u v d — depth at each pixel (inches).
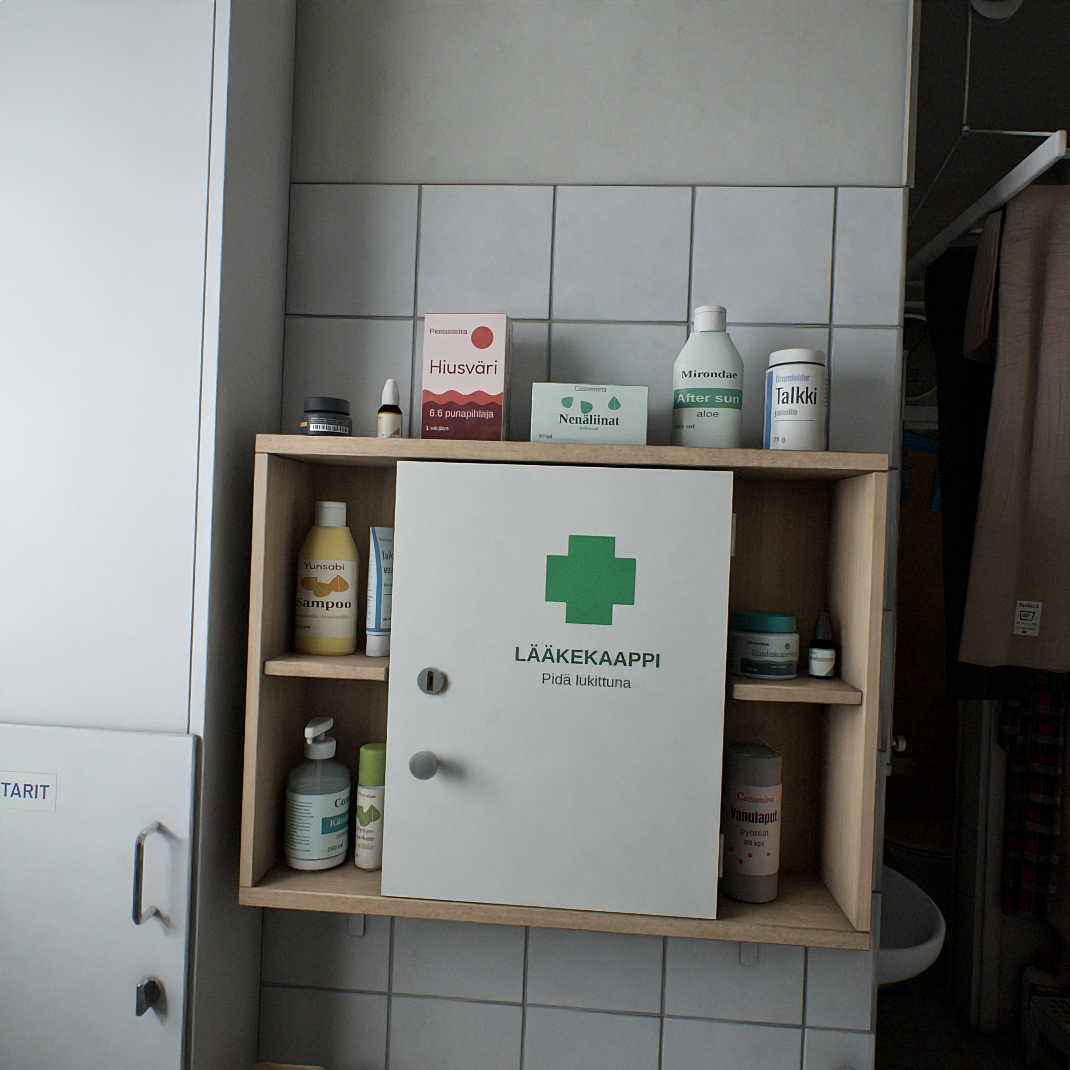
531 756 29.86
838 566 32.60
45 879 30.05
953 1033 104.84
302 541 34.56
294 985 36.25
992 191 39.38
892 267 34.27
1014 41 50.86
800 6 34.78
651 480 29.54
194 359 29.98
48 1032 30.04
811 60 34.74
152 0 30.09
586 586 29.70
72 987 29.98
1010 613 39.01
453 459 30.47
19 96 30.47
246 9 31.12
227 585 31.37
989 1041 103.42
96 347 30.25
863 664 29.25
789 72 34.81
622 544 29.62
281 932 36.21
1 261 30.53
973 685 46.82
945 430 47.35
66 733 29.99
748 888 30.90
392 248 35.83
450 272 35.65
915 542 148.66
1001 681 46.76
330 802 32.28
